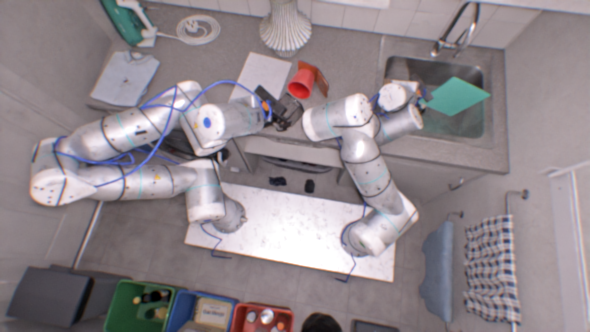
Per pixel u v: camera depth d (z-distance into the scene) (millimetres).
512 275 1027
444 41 1369
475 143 1278
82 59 1735
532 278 1031
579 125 949
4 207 1507
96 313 1636
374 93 1360
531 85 1201
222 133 799
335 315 1896
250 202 1395
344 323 1882
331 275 1971
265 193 1408
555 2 834
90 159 820
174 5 1539
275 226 1358
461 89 1314
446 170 1440
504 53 1424
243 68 1413
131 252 2032
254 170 2158
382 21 1400
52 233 1807
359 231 945
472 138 1369
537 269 1016
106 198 843
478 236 1239
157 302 1929
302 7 1406
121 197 859
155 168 923
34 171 742
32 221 1664
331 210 1379
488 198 1357
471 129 1394
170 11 1526
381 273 1290
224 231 1335
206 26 1494
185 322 1829
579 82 977
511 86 1330
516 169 1204
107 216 2111
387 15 1364
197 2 1495
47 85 1549
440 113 1517
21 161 1545
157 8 1530
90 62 1794
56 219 1818
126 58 1429
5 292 1503
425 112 1518
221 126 786
